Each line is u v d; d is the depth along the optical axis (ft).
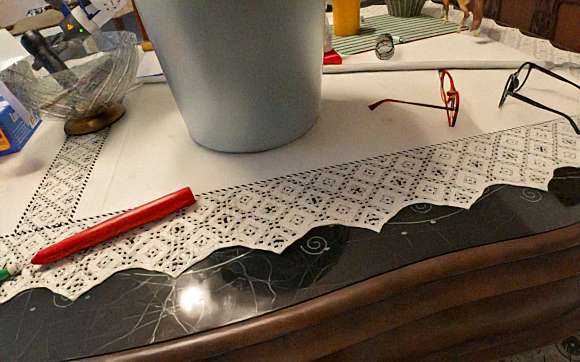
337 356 0.969
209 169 1.444
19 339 0.877
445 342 1.069
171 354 0.823
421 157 1.356
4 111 1.700
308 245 1.062
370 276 0.950
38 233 1.231
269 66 1.233
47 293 1.003
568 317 1.113
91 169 1.547
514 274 0.969
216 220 1.188
